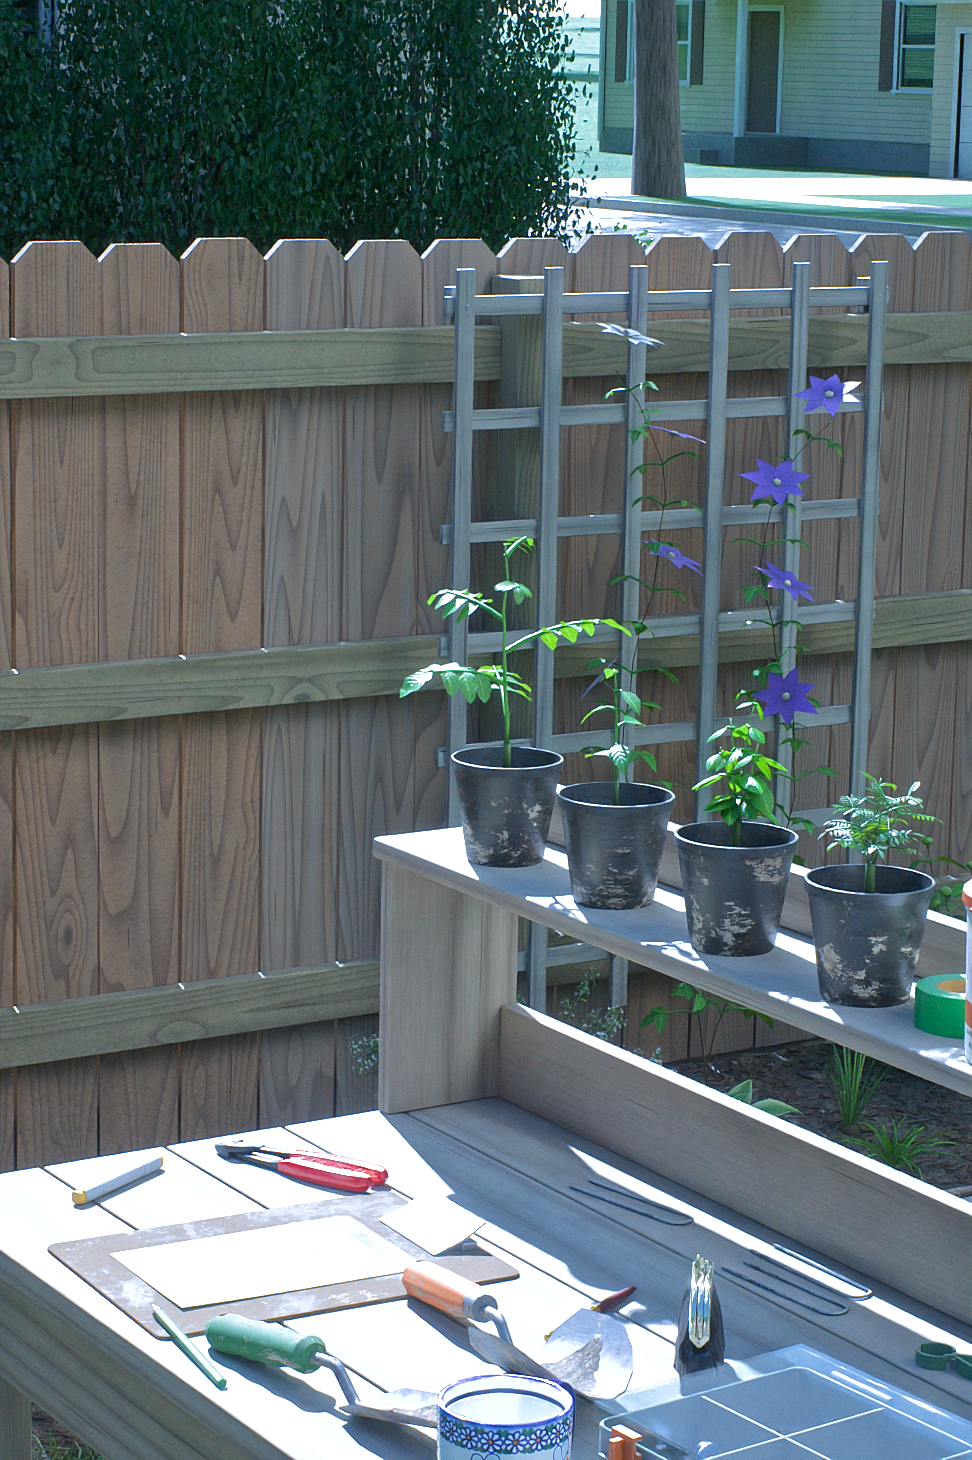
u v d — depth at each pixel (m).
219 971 5.629
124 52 11.763
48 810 5.409
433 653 5.697
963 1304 2.677
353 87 12.338
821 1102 5.822
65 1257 2.774
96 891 5.480
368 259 5.543
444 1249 2.799
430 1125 3.149
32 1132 5.495
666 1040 6.155
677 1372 2.522
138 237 11.880
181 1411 2.609
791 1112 5.762
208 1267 2.756
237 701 5.513
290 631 5.587
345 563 5.620
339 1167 2.991
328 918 5.724
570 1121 3.131
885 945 2.584
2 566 5.292
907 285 6.147
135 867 5.511
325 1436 2.436
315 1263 2.770
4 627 5.312
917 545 6.265
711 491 5.819
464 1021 3.198
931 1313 2.700
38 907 5.429
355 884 5.740
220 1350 2.579
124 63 11.660
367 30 12.360
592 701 5.936
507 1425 2.220
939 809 6.406
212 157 12.070
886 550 6.229
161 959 5.567
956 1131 5.699
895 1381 2.560
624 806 2.849
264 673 5.531
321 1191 2.957
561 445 5.807
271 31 12.050
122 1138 5.587
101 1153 5.571
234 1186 2.967
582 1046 3.103
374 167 12.522
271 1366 2.563
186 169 11.763
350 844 5.721
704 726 5.899
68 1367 2.778
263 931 5.660
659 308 5.711
